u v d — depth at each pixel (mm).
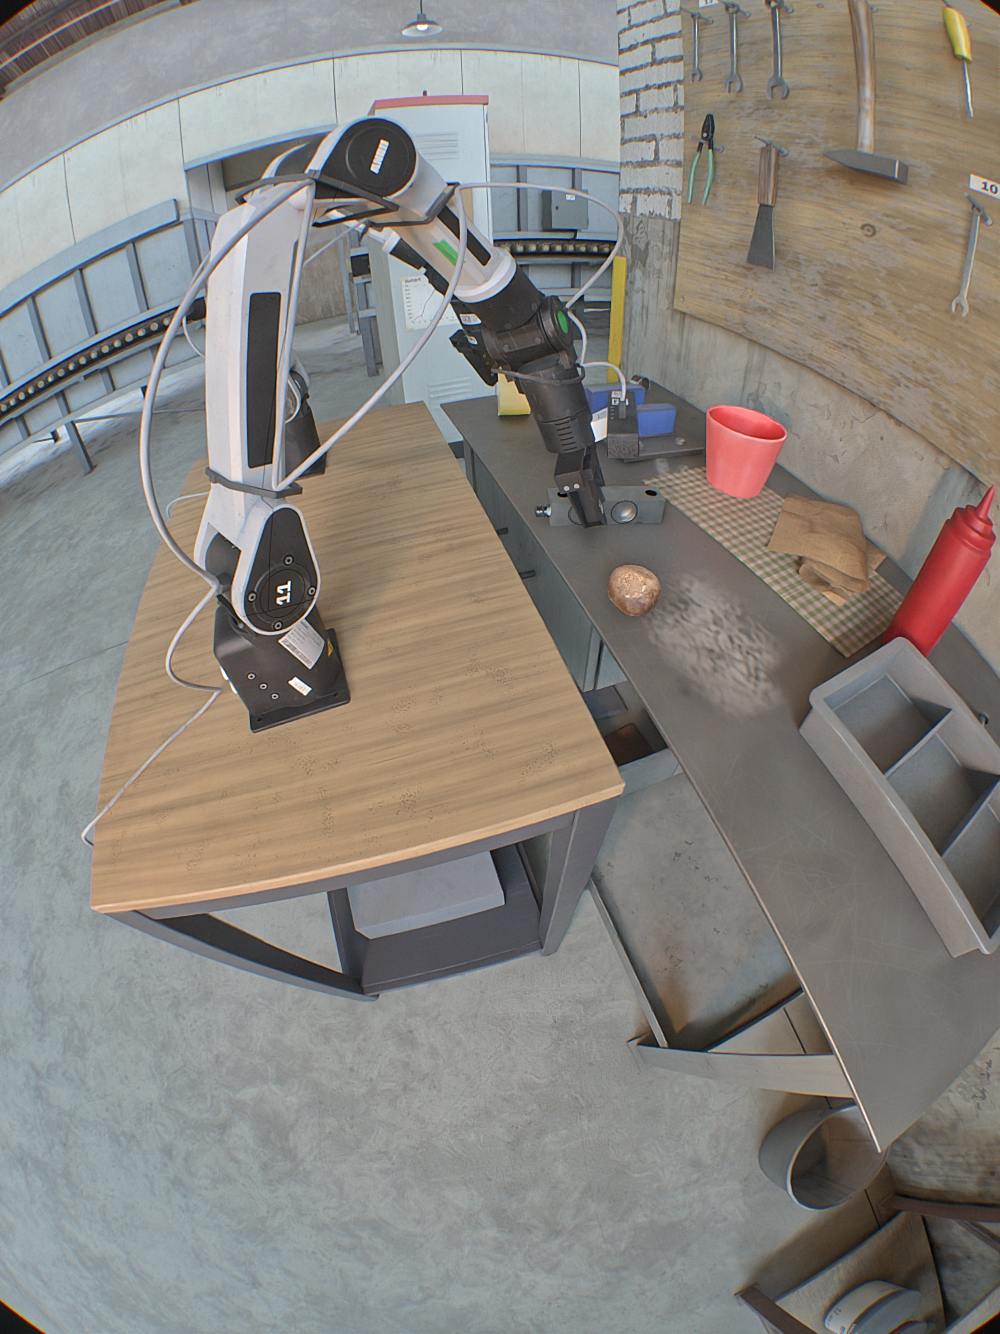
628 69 456
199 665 438
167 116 1249
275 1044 838
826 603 469
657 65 400
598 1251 505
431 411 2182
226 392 233
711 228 563
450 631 455
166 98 1100
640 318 876
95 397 2657
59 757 1314
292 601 322
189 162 1644
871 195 291
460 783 358
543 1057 846
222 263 190
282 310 221
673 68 382
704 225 572
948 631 444
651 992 763
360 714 399
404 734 386
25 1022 698
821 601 471
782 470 664
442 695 409
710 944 811
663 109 478
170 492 2480
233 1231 464
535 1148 703
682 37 295
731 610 467
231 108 1442
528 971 976
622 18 341
